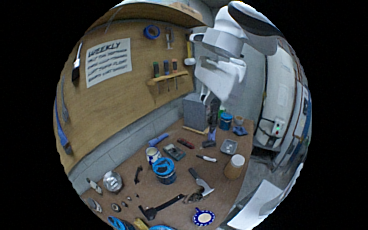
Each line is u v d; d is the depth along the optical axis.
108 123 0.455
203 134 0.797
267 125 1.021
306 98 0.334
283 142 1.000
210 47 0.194
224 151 0.606
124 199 0.345
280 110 0.795
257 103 1.490
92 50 0.236
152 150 0.625
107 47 0.310
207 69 0.254
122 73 0.454
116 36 0.317
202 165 0.564
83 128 0.318
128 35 0.375
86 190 0.252
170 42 0.598
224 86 0.181
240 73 0.156
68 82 0.168
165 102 0.799
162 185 0.461
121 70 0.442
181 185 0.460
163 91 0.752
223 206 0.317
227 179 0.455
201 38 0.196
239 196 0.921
